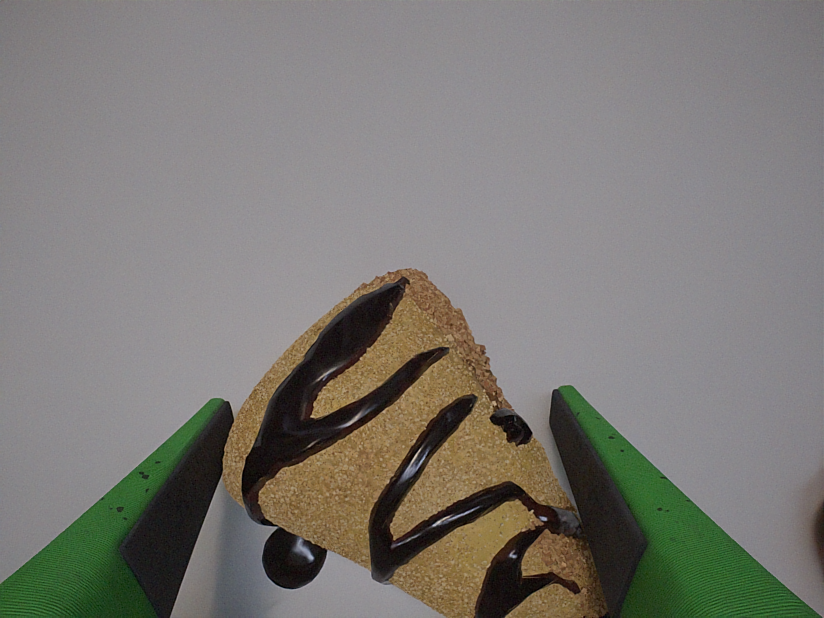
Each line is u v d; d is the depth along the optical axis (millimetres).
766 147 141
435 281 123
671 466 102
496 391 96
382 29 165
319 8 174
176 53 168
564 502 91
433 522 76
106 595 51
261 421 87
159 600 61
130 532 59
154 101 156
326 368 86
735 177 135
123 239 132
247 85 156
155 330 120
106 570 53
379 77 154
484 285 122
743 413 105
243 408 94
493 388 95
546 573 77
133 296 124
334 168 138
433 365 87
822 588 86
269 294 123
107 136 151
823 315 114
